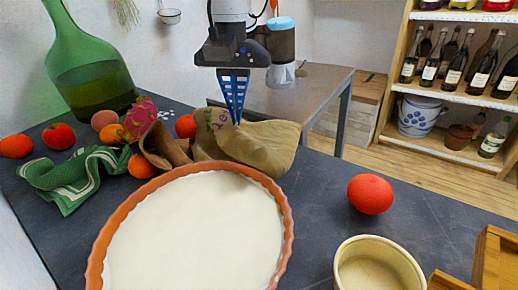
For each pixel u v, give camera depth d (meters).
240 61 0.423
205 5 1.099
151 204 0.407
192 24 1.078
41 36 0.707
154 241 0.352
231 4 0.371
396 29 1.597
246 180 0.428
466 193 1.393
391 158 1.671
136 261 0.331
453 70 1.307
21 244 0.373
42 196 0.488
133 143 0.620
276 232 0.343
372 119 1.612
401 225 0.372
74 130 0.704
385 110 1.631
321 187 0.445
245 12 0.390
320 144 1.865
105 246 0.352
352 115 1.686
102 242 0.350
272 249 0.324
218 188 0.420
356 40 1.783
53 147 0.604
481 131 1.621
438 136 1.675
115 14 0.835
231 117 0.496
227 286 0.294
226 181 0.431
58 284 0.356
